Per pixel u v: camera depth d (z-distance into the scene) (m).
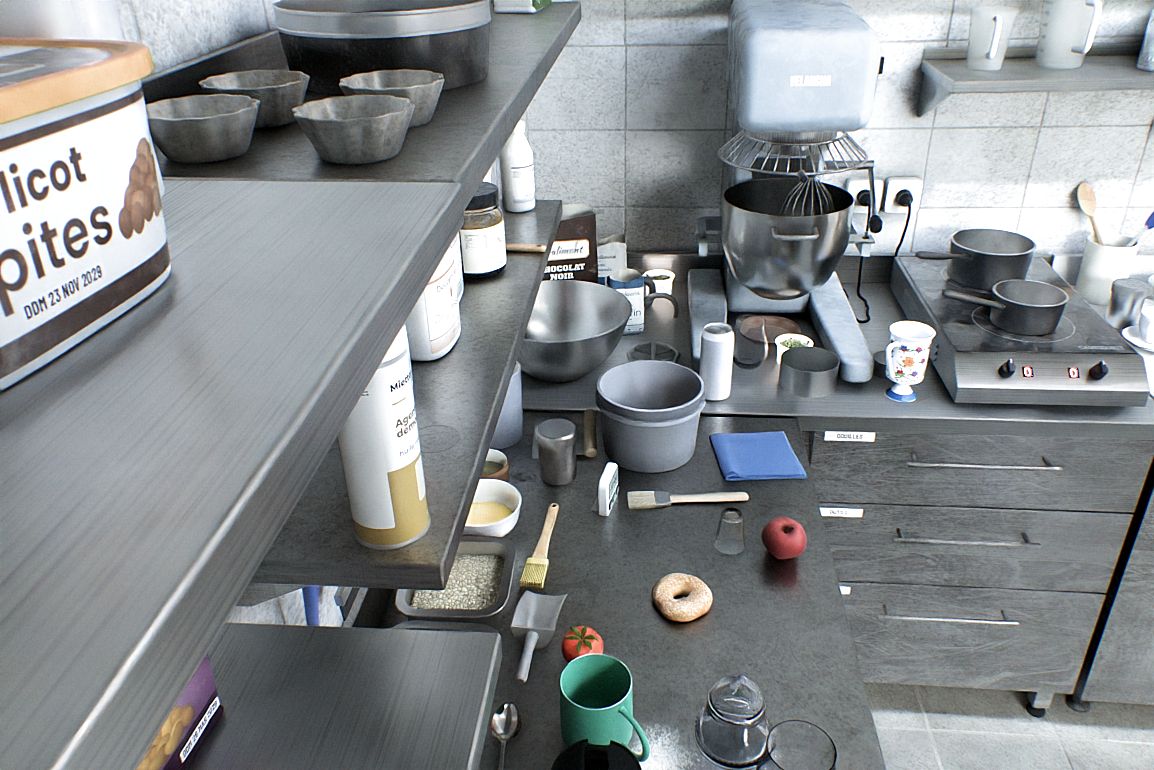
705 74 2.188
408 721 0.597
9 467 0.259
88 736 0.179
